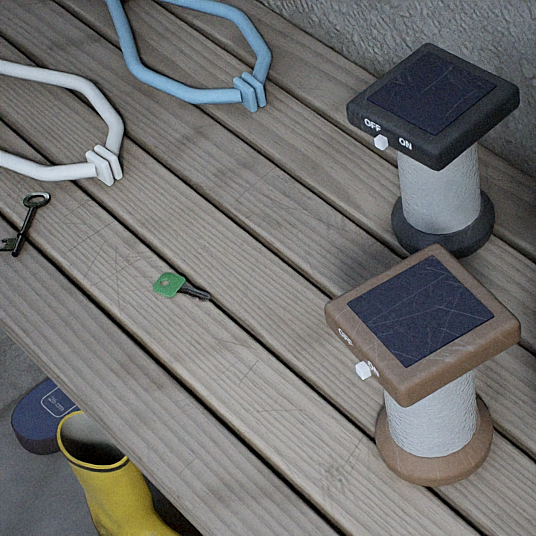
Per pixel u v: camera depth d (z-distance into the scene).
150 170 1.244
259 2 1.459
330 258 1.145
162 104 1.302
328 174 1.210
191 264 1.161
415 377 0.877
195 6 1.370
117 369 1.096
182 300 1.135
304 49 1.328
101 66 1.351
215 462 1.025
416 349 0.888
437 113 1.033
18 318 1.146
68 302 1.150
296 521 0.982
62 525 1.522
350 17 1.330
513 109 1.052
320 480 1.002
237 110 1.282
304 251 1.154
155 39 1.368
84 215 1.216
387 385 0.885
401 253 1.147
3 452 1.599
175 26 1.378
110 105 1.282
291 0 1.403
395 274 0.936
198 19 1.380
